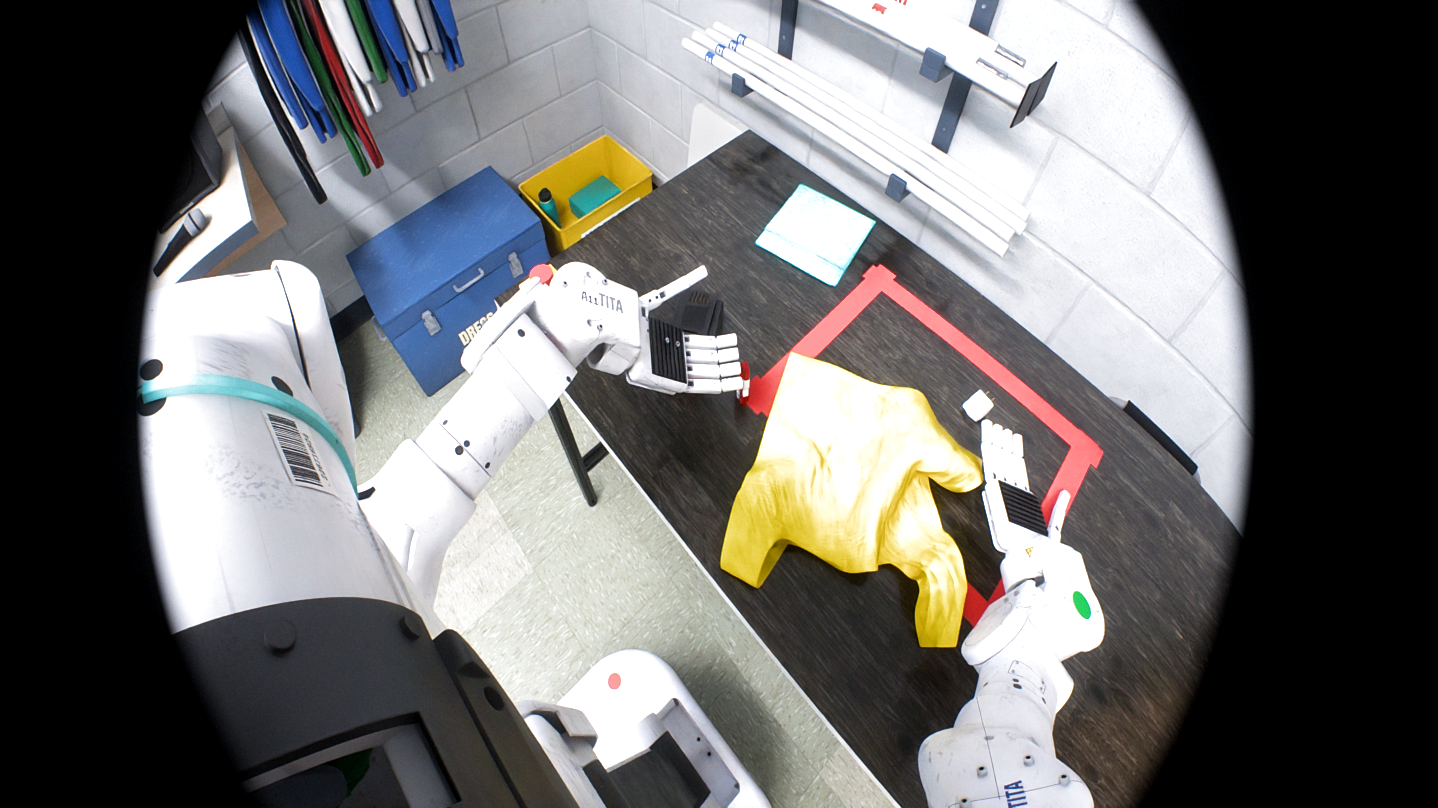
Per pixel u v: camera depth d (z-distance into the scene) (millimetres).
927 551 653
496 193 1781
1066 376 818
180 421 98
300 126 1101
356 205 1699
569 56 1971
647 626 1412
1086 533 683
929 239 1264
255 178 1343
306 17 1150
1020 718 367
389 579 129
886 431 722
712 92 1616
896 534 689
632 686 996
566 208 2224
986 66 817
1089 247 947
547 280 822
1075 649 491
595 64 2073
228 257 1397
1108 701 571
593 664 1364
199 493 90
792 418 778
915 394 759
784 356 841
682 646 1386
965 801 273
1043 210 991
